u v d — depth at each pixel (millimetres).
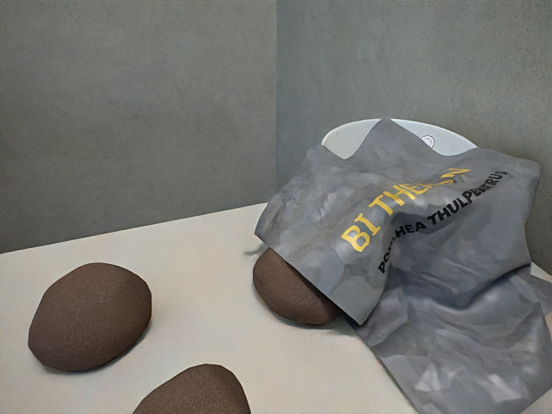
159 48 1118
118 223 1344
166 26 1096
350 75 850
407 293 427
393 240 399
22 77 1054
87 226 1315
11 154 1137
